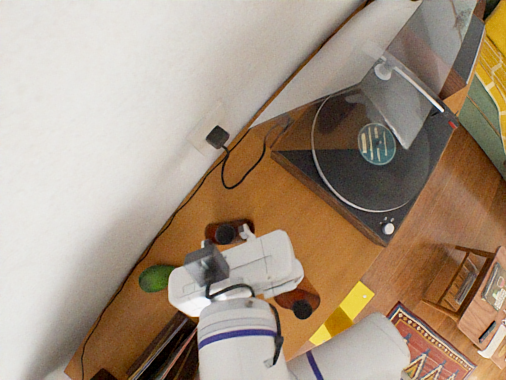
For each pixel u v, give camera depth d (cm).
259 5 25.8
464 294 112.9
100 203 27.4
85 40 12.0
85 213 25.6
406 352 24.3
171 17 17.0
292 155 51.9
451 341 129.3
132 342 56.0
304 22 41.6
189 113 32.7
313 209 59.1
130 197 34.0
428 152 49.7
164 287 52.7
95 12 11.0
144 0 13.5
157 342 54.4
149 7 14.4
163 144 32.4
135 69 18.3
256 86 47.5
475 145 140.9
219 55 28.0
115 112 19.9
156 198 43.5
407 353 24.3
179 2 16.3
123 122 21.9
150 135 28.0
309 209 59.1
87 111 16.7
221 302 26.3
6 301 17.4
